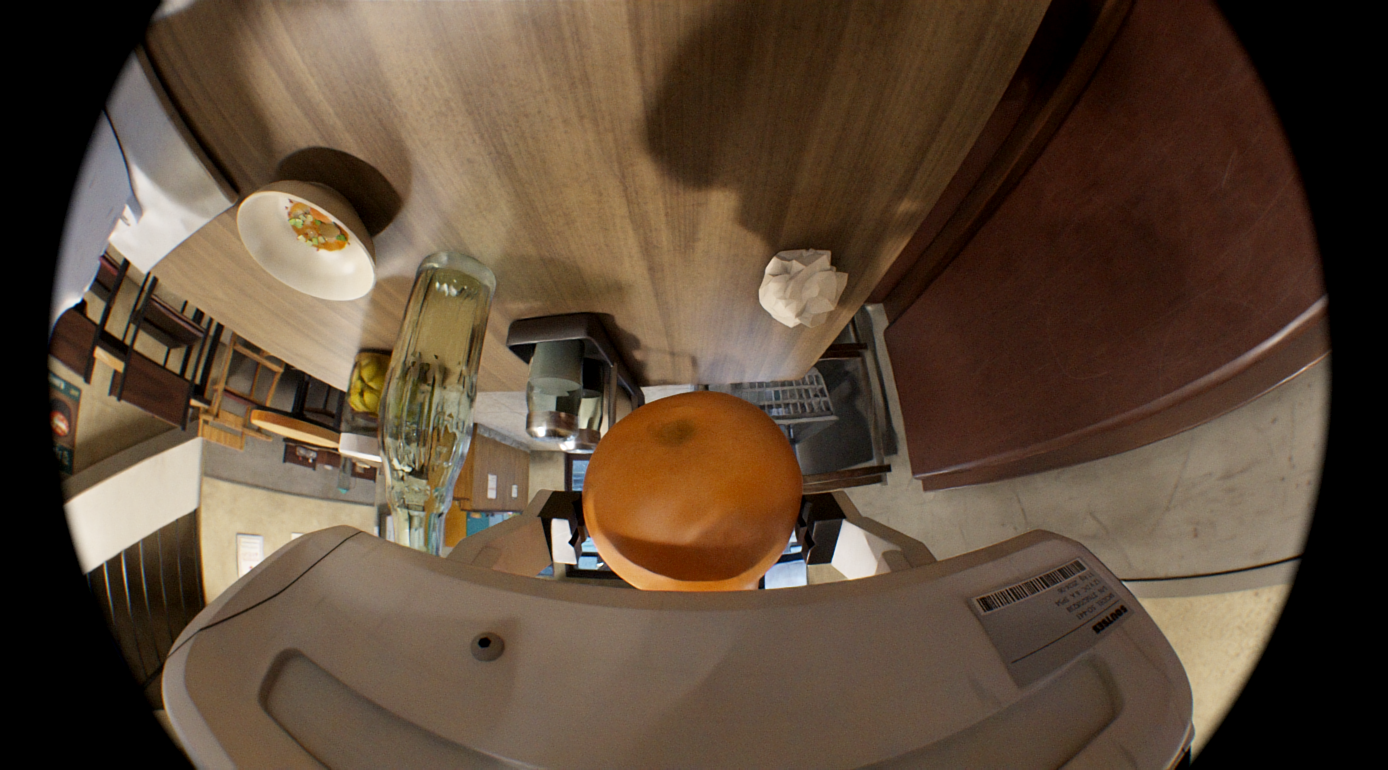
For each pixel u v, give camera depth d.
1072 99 0.190
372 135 0.095
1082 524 0.271
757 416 0.100
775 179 0.152
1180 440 0.134
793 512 0.089
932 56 0.082
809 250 0.200
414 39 0.066
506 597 0.051
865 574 0.082
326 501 1.893
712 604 0.055
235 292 0.145
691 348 0.330
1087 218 0.217
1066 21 0.121
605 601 0.054
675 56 0.095
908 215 0.169
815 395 1.014
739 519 0.078
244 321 0.185
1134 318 0.175
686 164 0.144
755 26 0.084
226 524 0.829
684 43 0.091
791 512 0.088
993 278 0.401
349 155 0.099
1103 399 0.221
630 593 0.057
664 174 0.148
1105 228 0.195
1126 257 0.174
